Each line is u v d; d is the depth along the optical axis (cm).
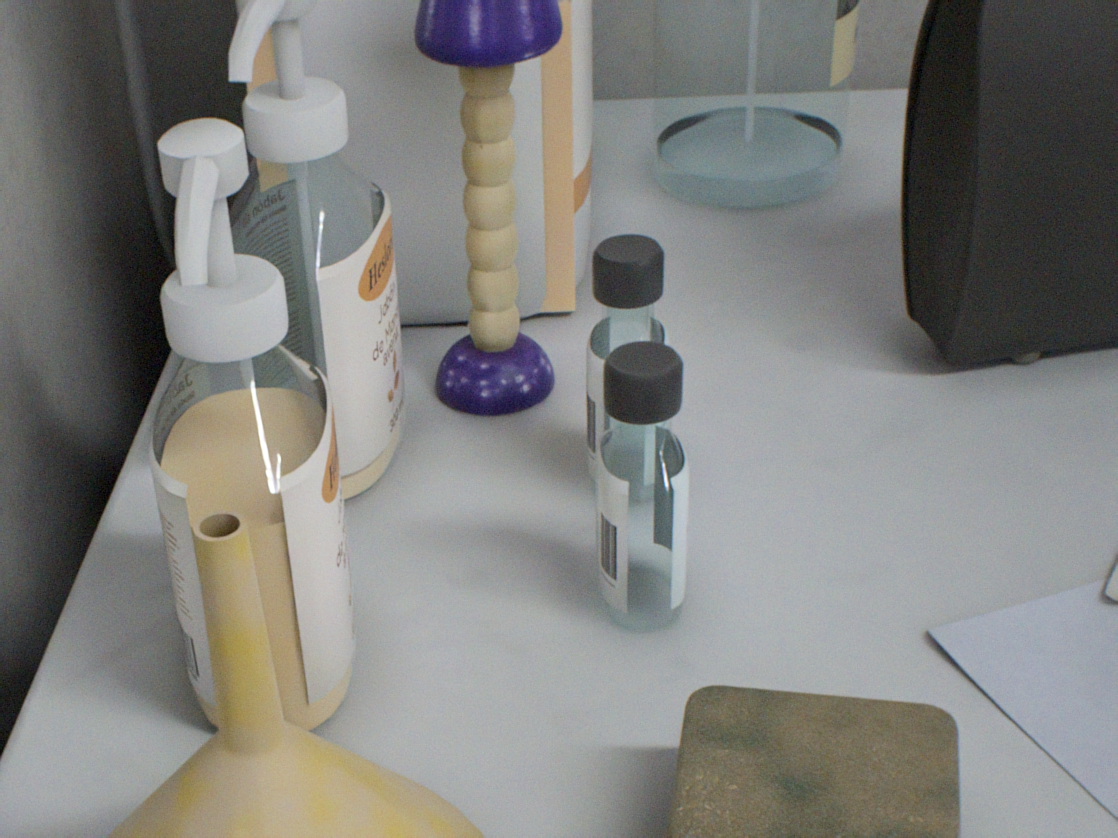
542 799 47.9
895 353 63.7
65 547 77.7
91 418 81.1
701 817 42.4
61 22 76.2
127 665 54.3
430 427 63.1
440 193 64.9
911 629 51.8
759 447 59.9
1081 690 49.0
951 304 60.3
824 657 51.2
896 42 82.3
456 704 51.3
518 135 63.3
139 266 88.4
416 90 62.6
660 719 49.9
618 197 75.8
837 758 43.4
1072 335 61.0
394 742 50.3
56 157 75.8
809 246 70.6
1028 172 56.0
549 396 63.9
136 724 52.1
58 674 54.4
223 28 87.1
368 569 56.9
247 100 54.8
